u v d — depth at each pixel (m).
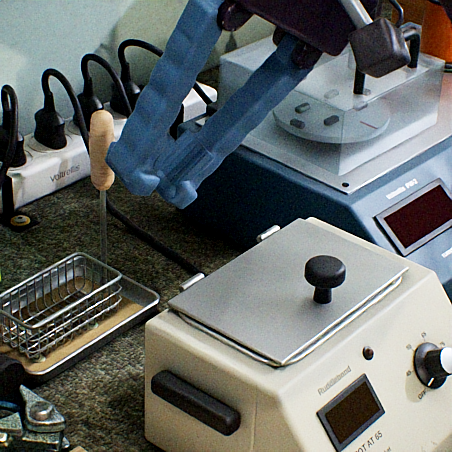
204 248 1.027
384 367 0.767
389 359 0.772
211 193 1.018
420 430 0.772
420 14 1.277
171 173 0.760
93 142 0.877
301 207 0.950
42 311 0.931
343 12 0.721
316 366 0.732
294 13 0.697
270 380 0.717
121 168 0.727
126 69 1.135
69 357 0.874
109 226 1.050
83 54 1.184
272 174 0.959
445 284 0.926
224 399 0.739
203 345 0.743
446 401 0.794
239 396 0.728
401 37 0.676
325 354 0.740
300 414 0.714
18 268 0.991
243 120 0.756
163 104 0.706
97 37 1.189
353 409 0.738
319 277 0.755
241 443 0.745
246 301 0.772
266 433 0.725
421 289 0.808
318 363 0.734
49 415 0.789
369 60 0.666
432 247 0.936
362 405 0.744
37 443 0.784
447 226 0.951
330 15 0.716
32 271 0.989
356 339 0.759
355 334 0.760
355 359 0.754
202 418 0.737
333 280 0.755
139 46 1.118
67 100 1.192
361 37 0.670
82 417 0.841
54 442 0.782
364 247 0.830
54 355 0.892
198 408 0.736
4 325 0.885
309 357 0.737
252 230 0.999
